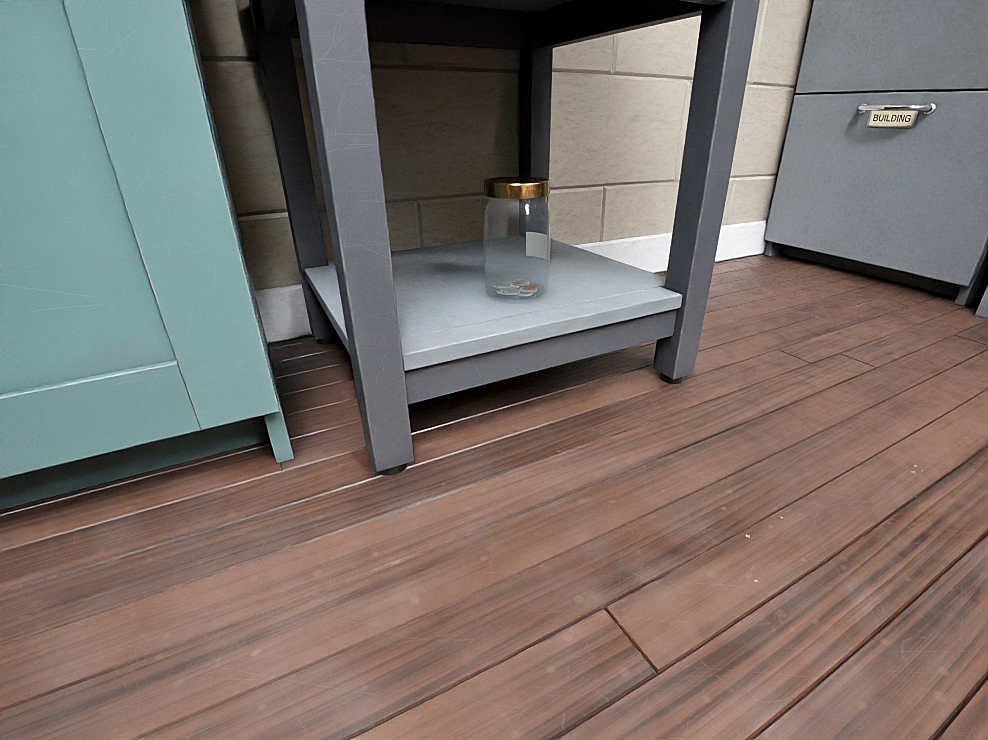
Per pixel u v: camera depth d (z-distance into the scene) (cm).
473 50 76.5
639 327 58.6
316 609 35.3
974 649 31.4
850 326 83.8
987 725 27.1
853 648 31.9
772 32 103.3
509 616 34.8
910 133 93.2
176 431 42.8
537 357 52.9
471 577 37.9
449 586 37.1
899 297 97.9
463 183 84.7
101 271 36.1
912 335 80.1
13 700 28.8
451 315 53.2
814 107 108.1
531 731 27.9
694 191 54.3
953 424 55.9
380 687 30.3
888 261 102.2
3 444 36.7
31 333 35.5
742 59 48.2
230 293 40.4
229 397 43.8
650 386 65.1
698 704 29.1
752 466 49.7
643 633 33.4
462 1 66.2
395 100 74.2
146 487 47.4
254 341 42.9
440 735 27.7
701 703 29.1
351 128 34.3
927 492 45.5
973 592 35.4
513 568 38.6
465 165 83.6
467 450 52.7
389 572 38.3
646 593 36.3
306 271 70.2
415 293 60.2
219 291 40.0
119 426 40.4
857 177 103.8
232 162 67.4
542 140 81.7
